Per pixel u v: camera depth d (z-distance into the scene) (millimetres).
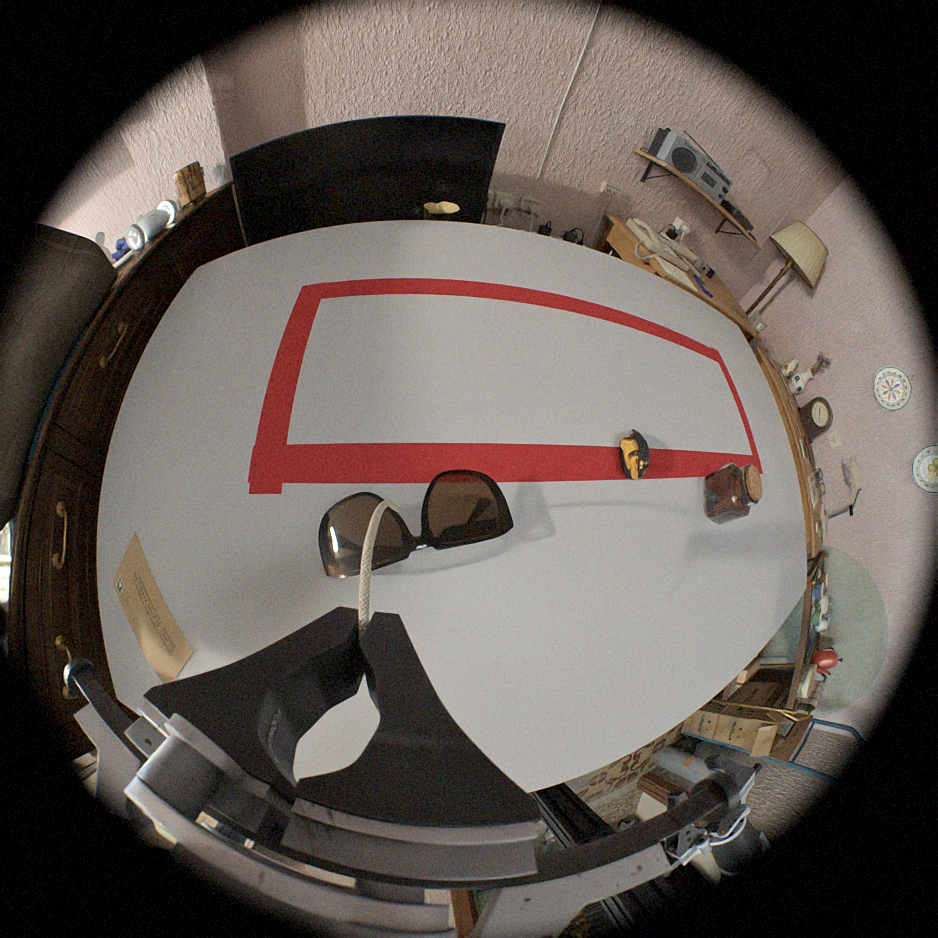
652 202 628
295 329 299
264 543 224
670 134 221
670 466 309
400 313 323
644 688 218
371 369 292
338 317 311
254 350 283
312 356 289
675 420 335
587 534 267
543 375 319
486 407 295
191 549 204
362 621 89
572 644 231
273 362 281
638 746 187
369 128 314
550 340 340
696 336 434
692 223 642
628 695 215
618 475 292
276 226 544
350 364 291
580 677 220
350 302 321
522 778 172
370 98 265
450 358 309
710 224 592
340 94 217
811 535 473
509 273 379
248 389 267
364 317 315
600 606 246
